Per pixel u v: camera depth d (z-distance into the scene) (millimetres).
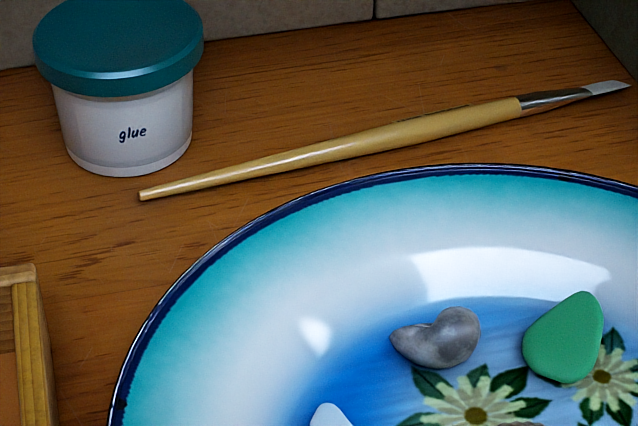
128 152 436
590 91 480
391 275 391
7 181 443
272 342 365
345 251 390
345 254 390
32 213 429
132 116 425
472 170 414
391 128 455
